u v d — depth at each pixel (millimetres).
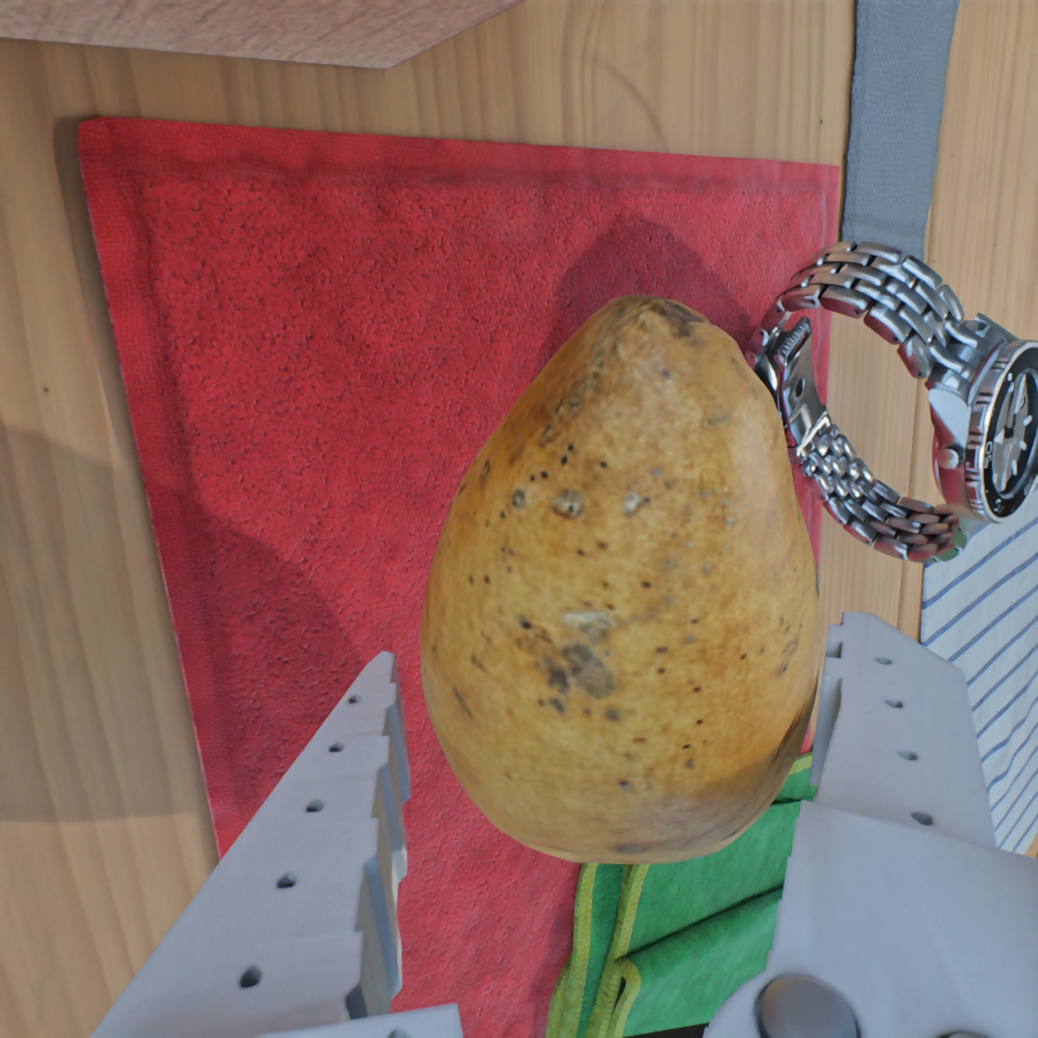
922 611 321
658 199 180
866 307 165
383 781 90
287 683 143
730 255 200
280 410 133
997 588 372
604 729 71
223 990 64
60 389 114
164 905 139
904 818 74
